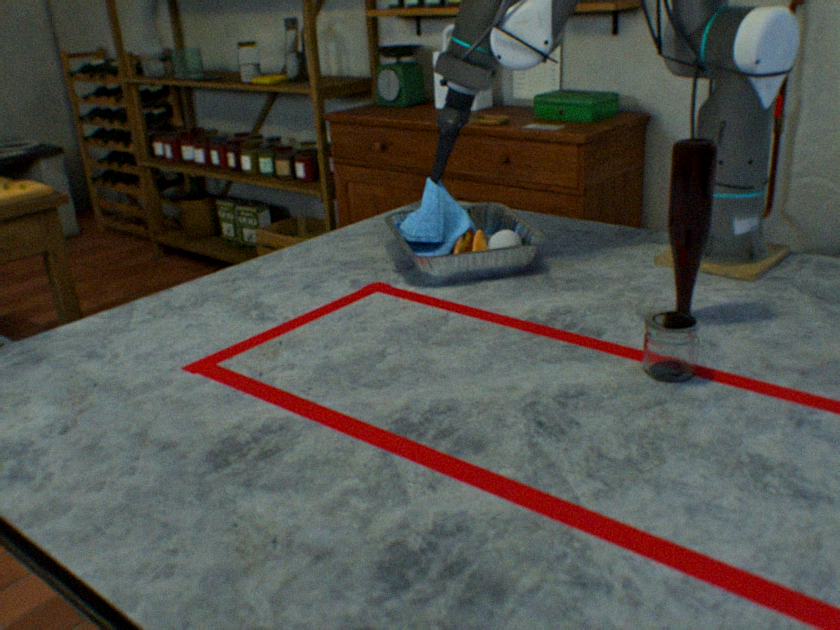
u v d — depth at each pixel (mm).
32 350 1300
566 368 1136
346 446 977
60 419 1081
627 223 2908
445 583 747
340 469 931
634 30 2785
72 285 2733
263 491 900
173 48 4528
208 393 1126
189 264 4465
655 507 834
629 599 716
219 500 888
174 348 1276
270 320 1361
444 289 1451
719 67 1351
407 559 781
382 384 1122
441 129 1511
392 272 1552
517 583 742
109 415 1084
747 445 932
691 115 1444
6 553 2214
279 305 1423
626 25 2798
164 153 4364
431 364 1172
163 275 4313
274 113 4151
